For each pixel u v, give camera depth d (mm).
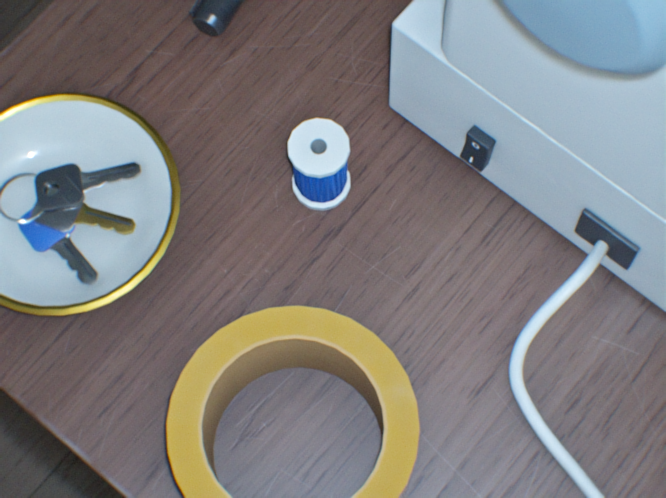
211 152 661
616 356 623
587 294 634
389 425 566
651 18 398
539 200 624
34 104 644
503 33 523
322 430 614
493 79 560
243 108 669
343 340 578
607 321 629
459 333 628
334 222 648
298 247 644
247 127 665
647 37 405
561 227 631
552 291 634
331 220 648
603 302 632
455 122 621
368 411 617
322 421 616
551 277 637
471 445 611
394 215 648
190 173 658
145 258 623
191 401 571
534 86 540
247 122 666
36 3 1548
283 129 665
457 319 631
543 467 607
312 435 613
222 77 675
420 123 651
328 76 674
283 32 683
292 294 636
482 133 606
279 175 656
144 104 671
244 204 652
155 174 640
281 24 684
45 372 626
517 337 627
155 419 617
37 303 615
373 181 655
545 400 617
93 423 617
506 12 509
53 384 624
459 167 656
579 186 583
